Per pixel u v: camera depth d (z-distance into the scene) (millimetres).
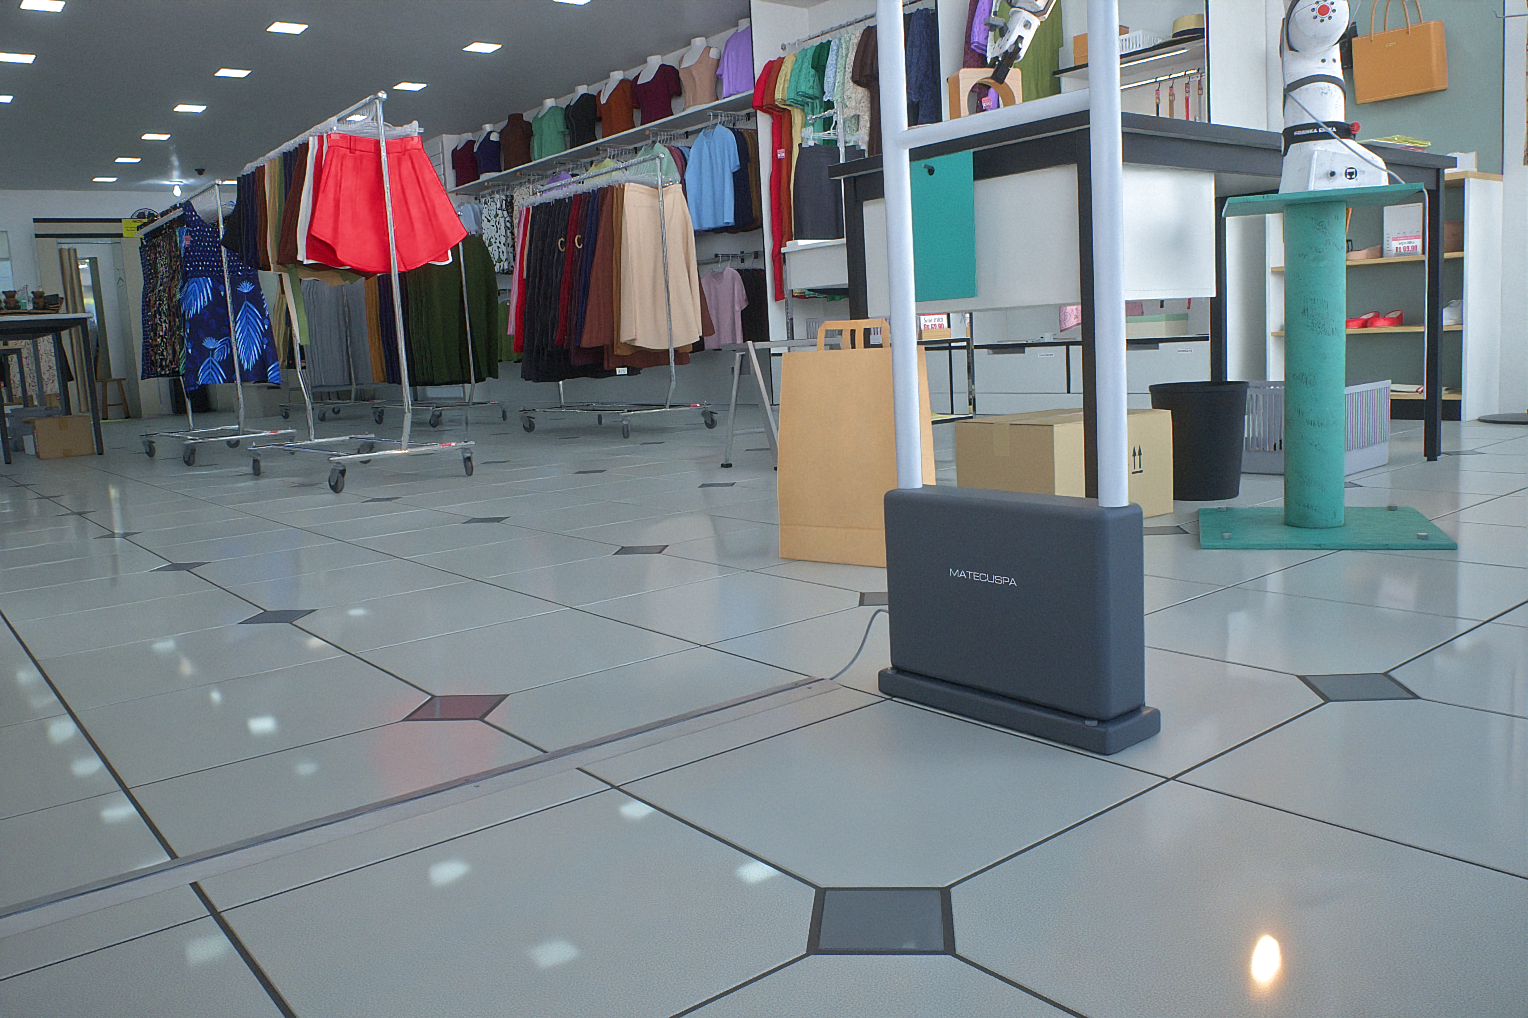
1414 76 4500
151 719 1565
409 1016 821
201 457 6336
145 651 1954
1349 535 2274
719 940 904
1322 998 775
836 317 4479
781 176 7066
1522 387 4478
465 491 3998
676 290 5971
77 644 2034
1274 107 5097
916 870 1002
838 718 1415
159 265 6180
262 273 13909
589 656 1765
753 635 1835
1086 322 2308
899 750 1294
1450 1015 744
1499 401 4549
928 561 1414
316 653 1877
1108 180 1182
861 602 2020
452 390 11511
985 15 5694
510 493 3864
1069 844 1034
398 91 9142
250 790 1282
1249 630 1689
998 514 1319
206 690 1694
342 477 4170
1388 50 4545
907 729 1361
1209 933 868
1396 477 3073
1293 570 2057
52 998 864
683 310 5982
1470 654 1506
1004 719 1338
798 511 2416
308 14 6949
